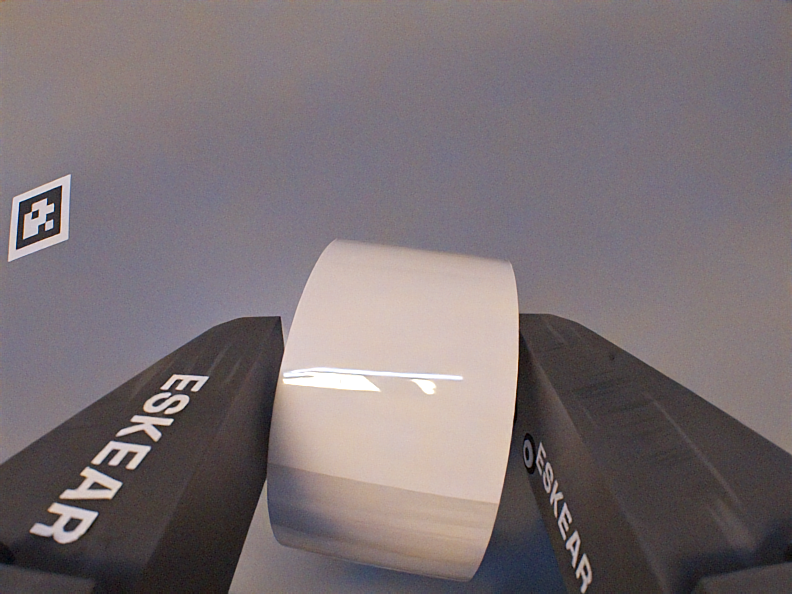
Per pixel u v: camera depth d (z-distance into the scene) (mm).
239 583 157
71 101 241
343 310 92
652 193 193
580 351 82
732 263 180
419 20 236
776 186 190
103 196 216
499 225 194
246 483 73
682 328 174
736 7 229
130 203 213
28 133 237
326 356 87
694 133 202
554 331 90
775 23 224
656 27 225
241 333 93
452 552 85
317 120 219
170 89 234
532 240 191
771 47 218
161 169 217
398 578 154
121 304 196
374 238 196
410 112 216
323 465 84
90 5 270
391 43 231
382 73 225
